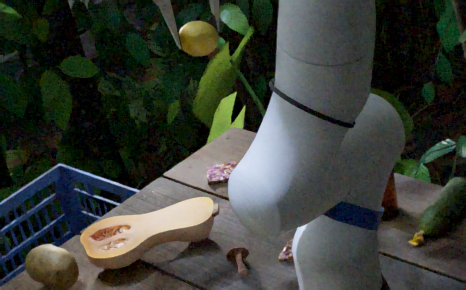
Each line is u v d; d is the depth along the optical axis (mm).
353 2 1115
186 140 3648
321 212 1284
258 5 2955
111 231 1847
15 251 2551
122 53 3283
